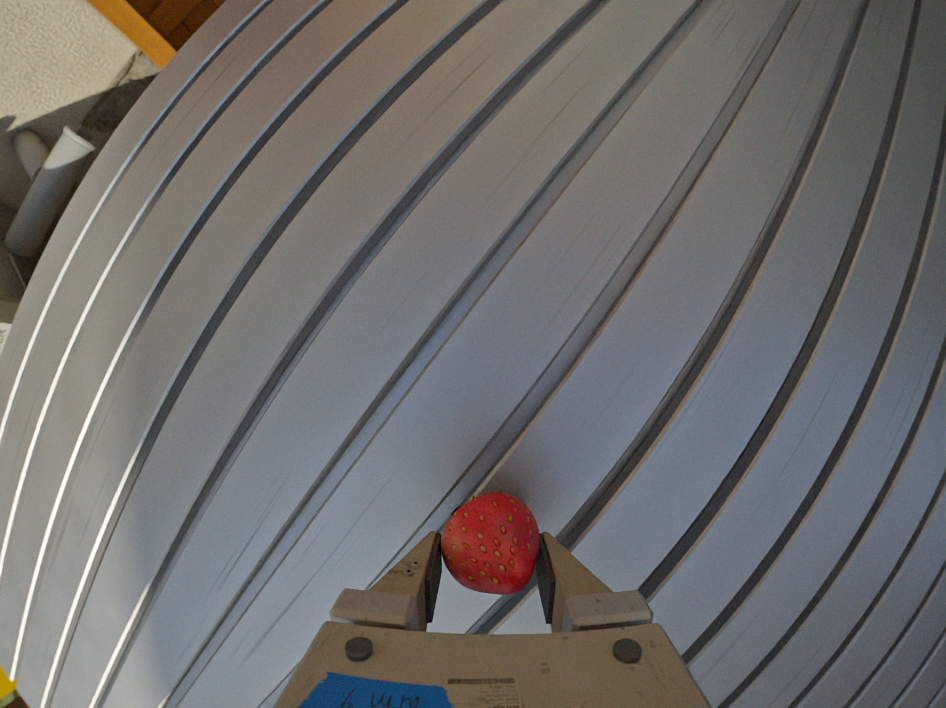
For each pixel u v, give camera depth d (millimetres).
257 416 177
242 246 171
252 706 153
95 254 183
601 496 160
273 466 162
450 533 123
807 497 145
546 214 159
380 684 53
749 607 137
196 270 173
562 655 61
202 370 168
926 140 142
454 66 169
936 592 122
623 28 164
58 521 181
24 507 178
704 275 152
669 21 162
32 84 494
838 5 154
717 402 147
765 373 146
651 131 158
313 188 180
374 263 164
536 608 147
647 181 157
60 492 175
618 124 160
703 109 157
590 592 90
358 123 173
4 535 179
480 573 110
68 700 165
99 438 173
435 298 161
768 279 149
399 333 161
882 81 148
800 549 137
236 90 184
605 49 164
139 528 166
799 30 155
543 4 169
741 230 151
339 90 174
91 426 180
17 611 174
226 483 163
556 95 163
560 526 149
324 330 164
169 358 171
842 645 131
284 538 171
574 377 154
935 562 124
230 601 159
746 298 150
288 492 160
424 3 175
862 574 131
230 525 162
